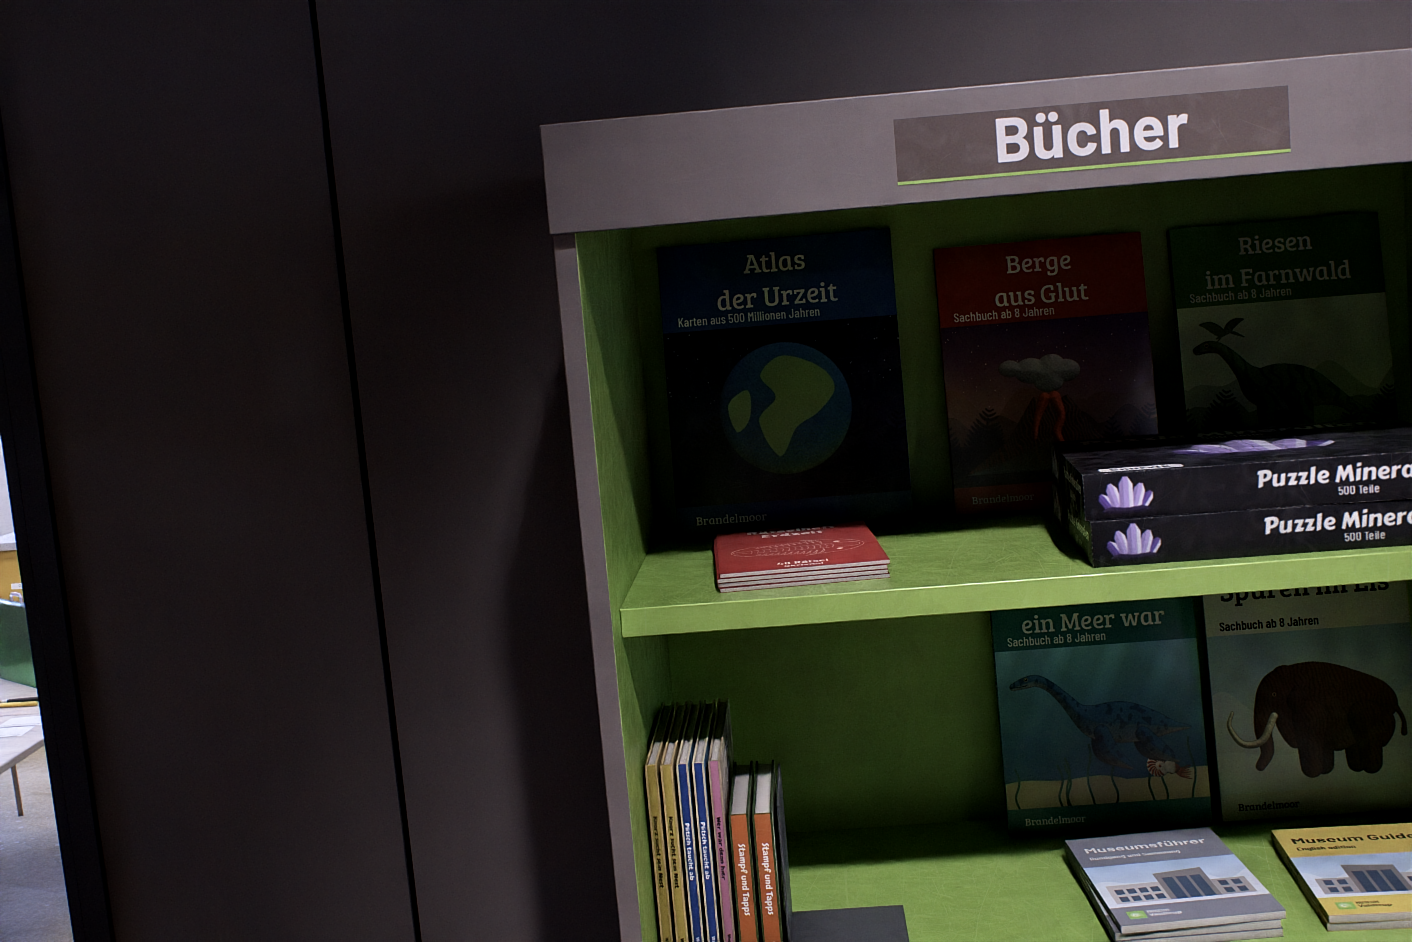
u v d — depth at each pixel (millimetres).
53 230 1717
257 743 1782
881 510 1630
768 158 1219
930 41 1650
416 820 1785
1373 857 1506
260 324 1720
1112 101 1201
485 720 1766
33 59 1694
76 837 1794
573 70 1670
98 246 1717
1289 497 1317
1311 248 1627
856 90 1660
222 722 1781
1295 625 1670
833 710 1733
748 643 1727
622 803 1303
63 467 1751
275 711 1776
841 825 1749
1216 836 1572
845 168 1217
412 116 1684
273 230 1707
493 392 1718
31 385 1728
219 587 1761
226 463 1742
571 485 1728
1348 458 1309
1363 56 1189
